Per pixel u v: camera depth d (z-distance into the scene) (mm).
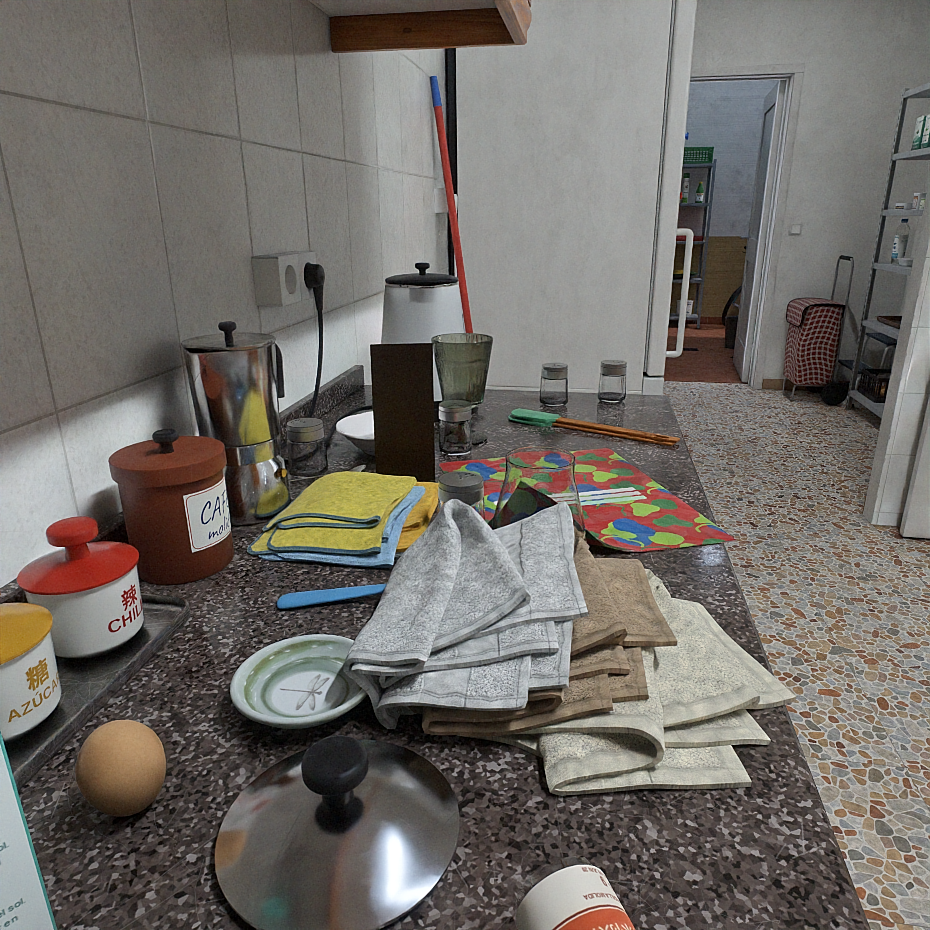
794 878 352
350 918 323
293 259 979
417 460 868
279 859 340
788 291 4855
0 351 547
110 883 351
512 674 435
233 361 695
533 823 384
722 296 7887
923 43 4265
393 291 1094
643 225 2023
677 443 1014
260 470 746
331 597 597
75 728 449
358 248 1359
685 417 4399
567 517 567
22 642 428
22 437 573
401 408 844
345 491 748
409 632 460
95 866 361
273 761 429
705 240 7409
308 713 457
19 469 572
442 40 1132
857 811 1506
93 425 655
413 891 337
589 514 774
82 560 517
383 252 1521
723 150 7405
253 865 343
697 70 4497
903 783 1579
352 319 1346
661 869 357
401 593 530
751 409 4567
